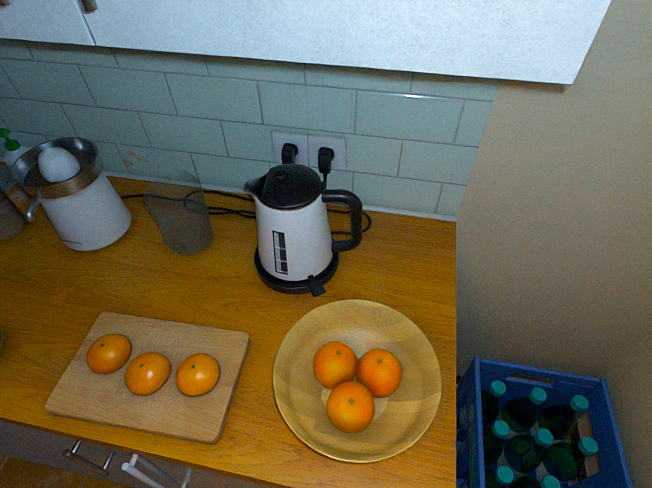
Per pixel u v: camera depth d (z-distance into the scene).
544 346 1.304
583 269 1.016
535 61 0.374
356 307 0.726
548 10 0.342
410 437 0.586
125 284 0.856
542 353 1.337
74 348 0.762
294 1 0.378
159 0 0.403
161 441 0.652
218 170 1.013
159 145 0.991
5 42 0.862
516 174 0.852
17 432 0.921
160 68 0.832
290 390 0.661
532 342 1.301
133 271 0.878
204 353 0.710
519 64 0.378
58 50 0.850
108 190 0.879
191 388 0.665
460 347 1.415
